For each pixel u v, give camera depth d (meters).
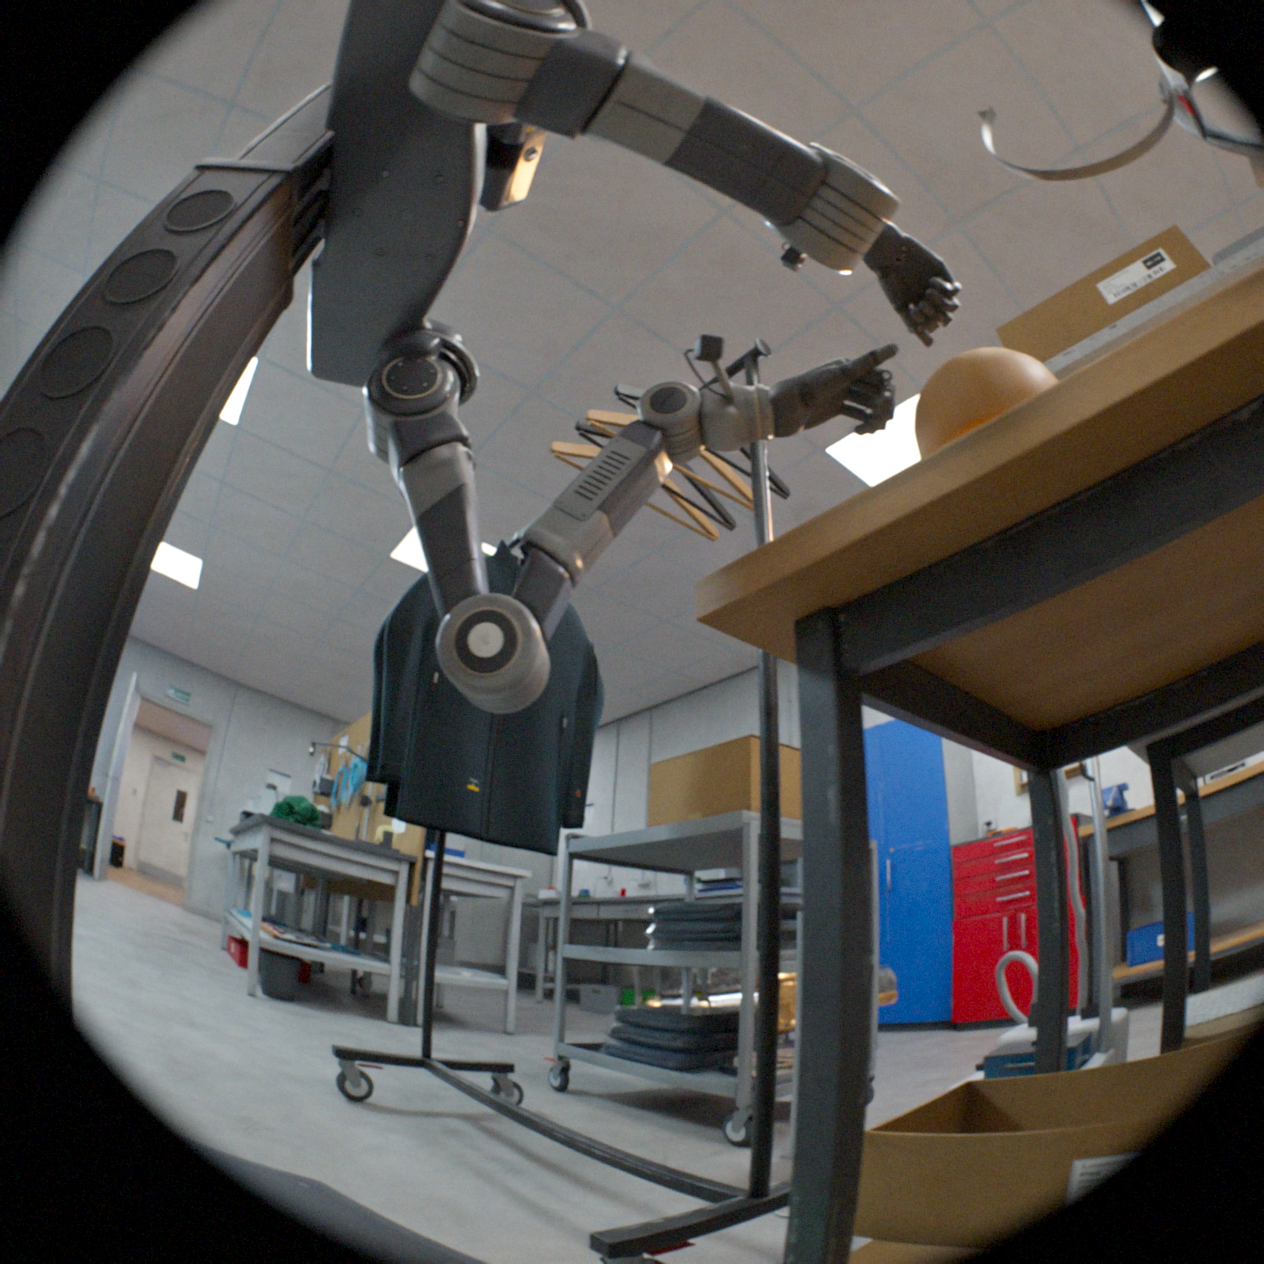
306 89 1.554
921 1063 1.895
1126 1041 0.884
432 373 0.667
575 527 0.624
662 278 2.377
